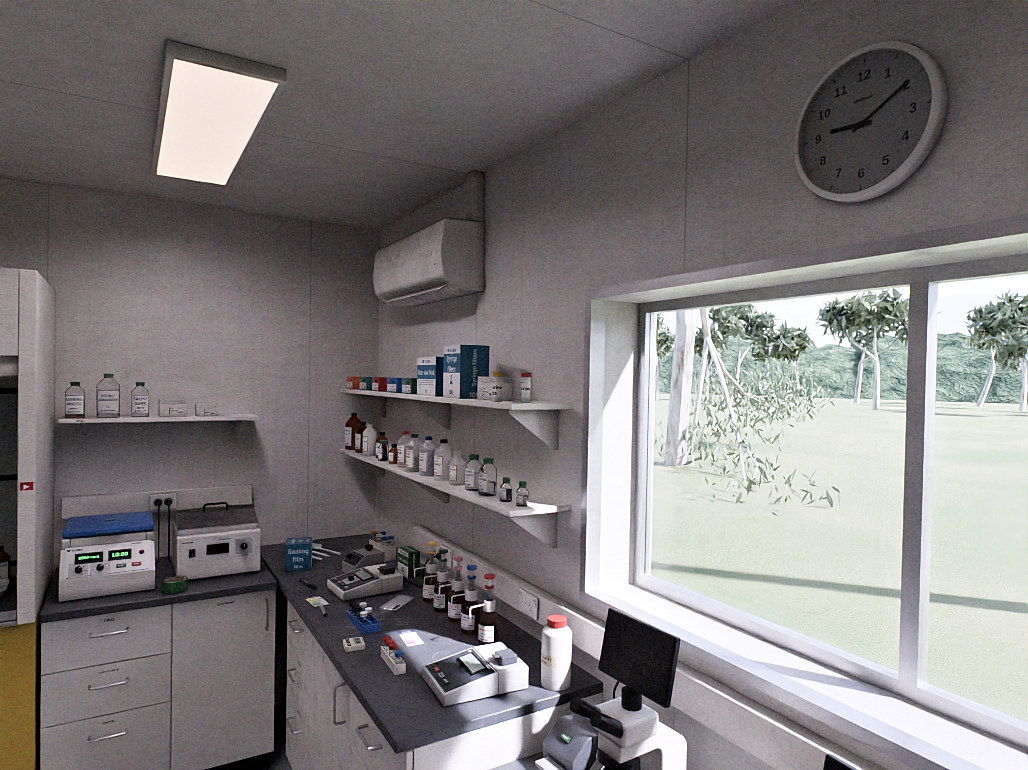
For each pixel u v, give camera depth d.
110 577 2.689
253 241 3.467
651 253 1.843
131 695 2.660
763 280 1.636
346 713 2.136
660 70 1.790
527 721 1.869
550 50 1.691
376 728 1.881
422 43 1.668
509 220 2.531
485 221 2.701
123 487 3.186
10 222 2.935
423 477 2.683
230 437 3.432
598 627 1.960
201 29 1.619
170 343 3.277
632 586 2.165
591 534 2.097
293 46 1.695
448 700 1.838
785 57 1.471
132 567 2.740
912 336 1.421
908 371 1.428
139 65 1.817
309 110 2.106
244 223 3.442
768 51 1.511
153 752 2.706
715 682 1.616
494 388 2.159
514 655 1.964
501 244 2.584
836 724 1.350
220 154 2.429
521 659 2.162
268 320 3.516
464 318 2.863
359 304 3.772
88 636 2.555
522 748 1.863
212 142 2.304
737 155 1.585
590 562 2.098
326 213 3.458
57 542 3.054
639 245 1.887
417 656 2.170
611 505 2.140
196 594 2.749
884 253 1.272
